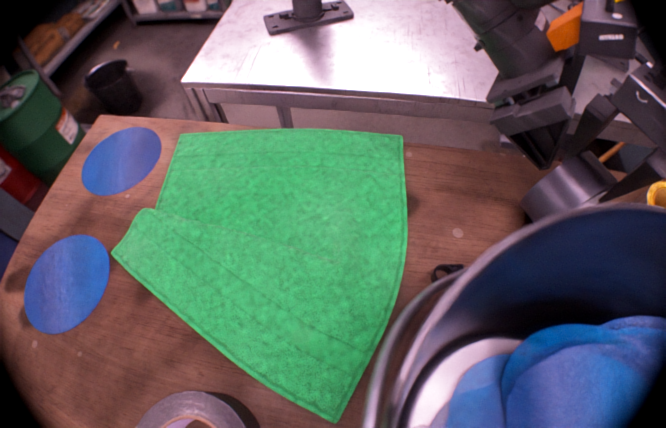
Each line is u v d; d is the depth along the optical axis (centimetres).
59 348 36.2
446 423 30.6
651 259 20.6
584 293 26.1
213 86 57.8
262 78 56.7
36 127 134.9
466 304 21.7
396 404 13.7
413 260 40.8
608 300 25.5
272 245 40.8
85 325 37.8
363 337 36.0
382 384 14.7
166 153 51.8
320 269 38.3
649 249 20.2
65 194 48.6
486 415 30.7
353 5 69.0
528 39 25.6
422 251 41.4
